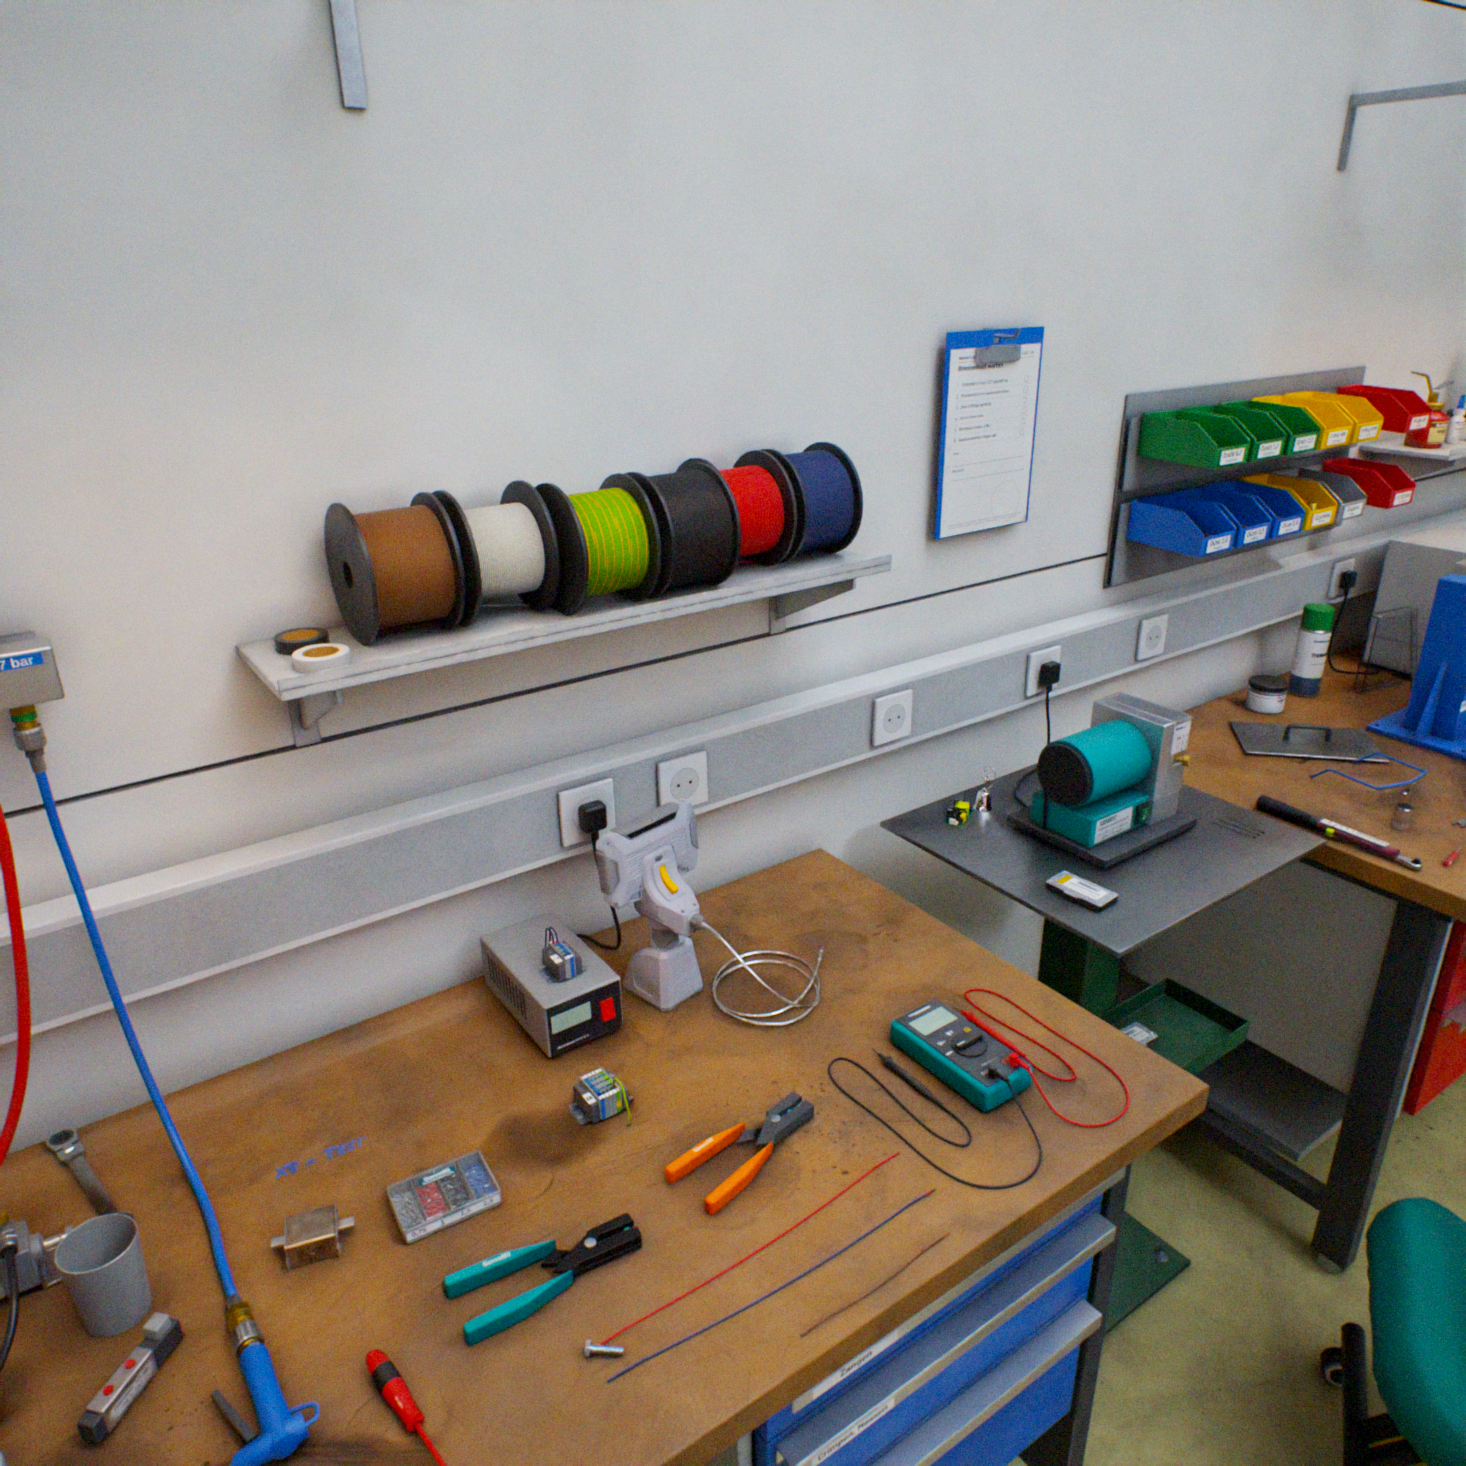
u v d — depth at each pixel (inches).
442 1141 50.60
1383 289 96.50
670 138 54.41
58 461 43.83
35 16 39.29
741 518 57.44
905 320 66.56
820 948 63.59
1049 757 69.41
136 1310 41.87
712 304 58.62
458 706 57.82
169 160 42.88
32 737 43.24
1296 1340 79.98
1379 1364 60.27
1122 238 75.33
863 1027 57.71
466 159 49.20
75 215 41.71
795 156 58.75
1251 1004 87.94
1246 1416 74.80
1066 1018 58.16
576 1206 46.99
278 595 50.33
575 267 53.64
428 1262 44.45
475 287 51.17
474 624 52.18
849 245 62.52
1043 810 70.98
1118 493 83.39
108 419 44.37
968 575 76.87
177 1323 40.95
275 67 43.95
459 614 49.81
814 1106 52.36
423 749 56.90
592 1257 43.76
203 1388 39.57
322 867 53.43
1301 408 84.90
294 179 45.55
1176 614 89.69
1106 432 80.72
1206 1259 86.55
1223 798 81.50
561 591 53.05
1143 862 69.13
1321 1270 85.46
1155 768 70.35
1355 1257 84.63
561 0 49.44
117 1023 52.13
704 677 66.12
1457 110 94.50
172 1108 52.84
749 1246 44.96
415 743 56.54
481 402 53.02
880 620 73.23
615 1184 48.09
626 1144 50.26
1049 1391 57.44
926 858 84.00
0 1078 49.83
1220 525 82.42
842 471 60.86
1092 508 82.52
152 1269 44.32
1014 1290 49.85
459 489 53.72
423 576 48.20
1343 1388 72.76
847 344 64.60
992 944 92.82
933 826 73.91
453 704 57.10
